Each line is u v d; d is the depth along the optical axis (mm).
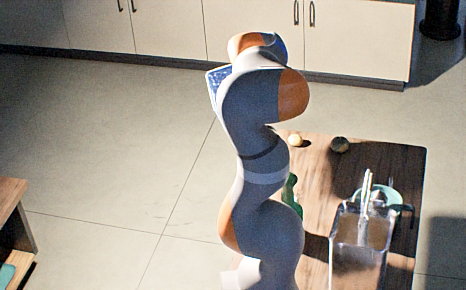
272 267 1986
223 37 4316
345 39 4103
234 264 2381
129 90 4498
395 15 3917
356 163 2726
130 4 4334
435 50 4651
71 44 4654
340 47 4146
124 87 4527
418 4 5130
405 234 2432
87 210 3697
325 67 4262
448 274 3224
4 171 3973
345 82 4383
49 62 4820
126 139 4126
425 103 4219
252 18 4178
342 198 2587
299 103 1725
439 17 4676
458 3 4646
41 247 3511
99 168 3945
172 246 3474
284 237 1917
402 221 2480
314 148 2808
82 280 3335
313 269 2343
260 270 2035
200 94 4417
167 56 4516
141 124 4224
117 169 3930
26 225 3212
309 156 2774
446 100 4230
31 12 4568
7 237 3292
